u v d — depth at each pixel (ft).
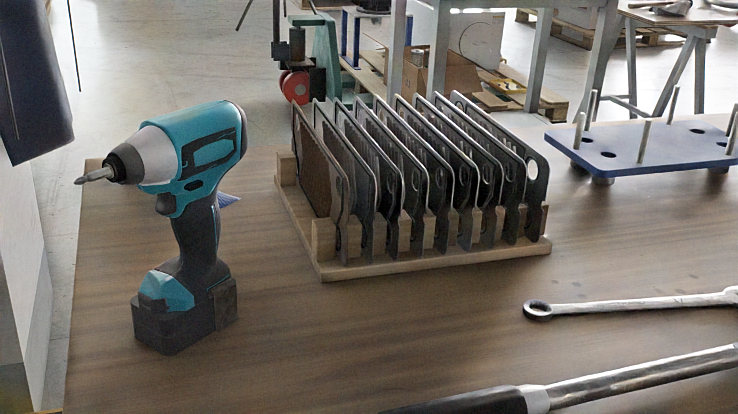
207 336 2.179
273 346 2.150
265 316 2.285
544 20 10.583
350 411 1.915
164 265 2.158
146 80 13.843
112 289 2.384
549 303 2.425
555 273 2.603
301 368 2.065
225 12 19.759
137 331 2.132
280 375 2.033
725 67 16.755
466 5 8.557
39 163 10.122
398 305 2.374
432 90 8.872
